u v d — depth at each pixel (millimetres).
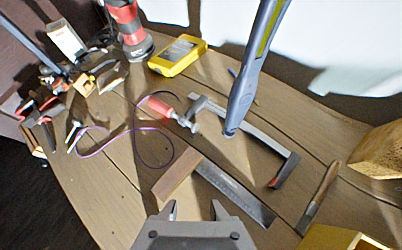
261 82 300
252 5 242
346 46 209
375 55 203
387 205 205
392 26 188
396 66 203
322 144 245
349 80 231
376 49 200
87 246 1108
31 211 1310
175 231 80
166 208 132
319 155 242
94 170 318
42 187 1355
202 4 293
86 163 327
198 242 51
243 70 128
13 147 1617
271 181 244
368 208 207
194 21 335
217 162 274
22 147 1585
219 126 290
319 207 222
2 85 477
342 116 250
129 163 305
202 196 264
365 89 229
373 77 217
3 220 1349
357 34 199
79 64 437
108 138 332
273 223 232
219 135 286
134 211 279
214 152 279
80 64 439
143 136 314
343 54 215
